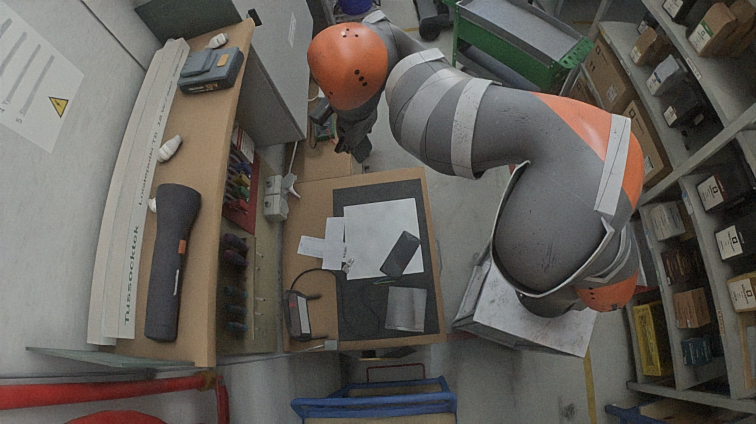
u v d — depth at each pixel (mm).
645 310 1432
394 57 504
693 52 907
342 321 1068
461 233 2019
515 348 1598
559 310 894
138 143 453
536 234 316
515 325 957
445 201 2105
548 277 321
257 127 938
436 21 2491
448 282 1926
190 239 412
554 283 330
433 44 2612
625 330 1652
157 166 468
